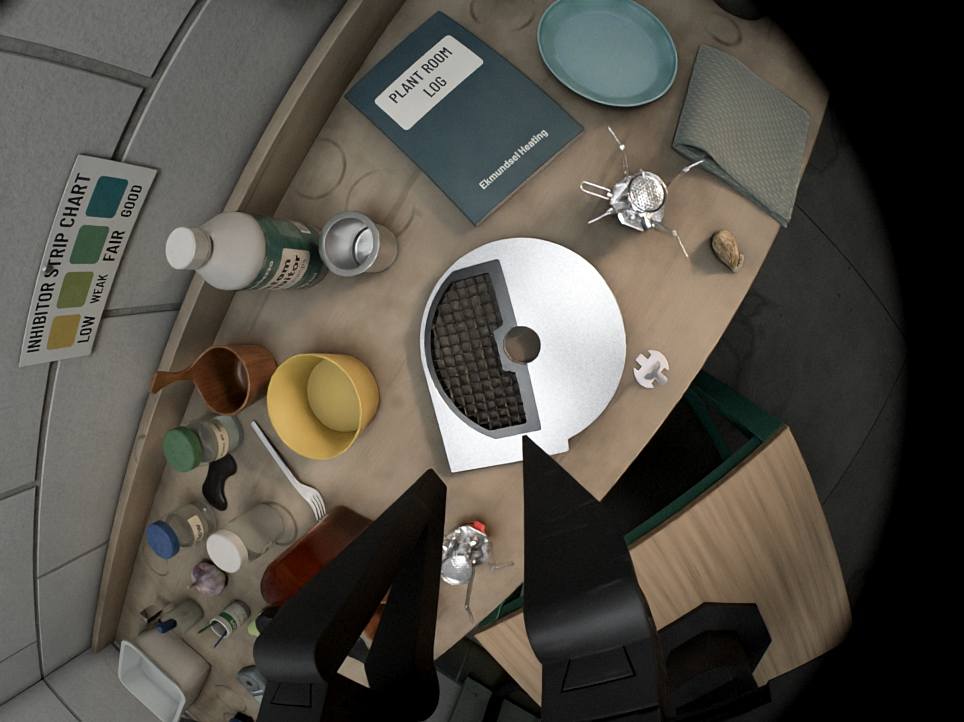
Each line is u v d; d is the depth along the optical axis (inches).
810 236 36.10
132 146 12.91
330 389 21.35
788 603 15.47
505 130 16.21
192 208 17.48
